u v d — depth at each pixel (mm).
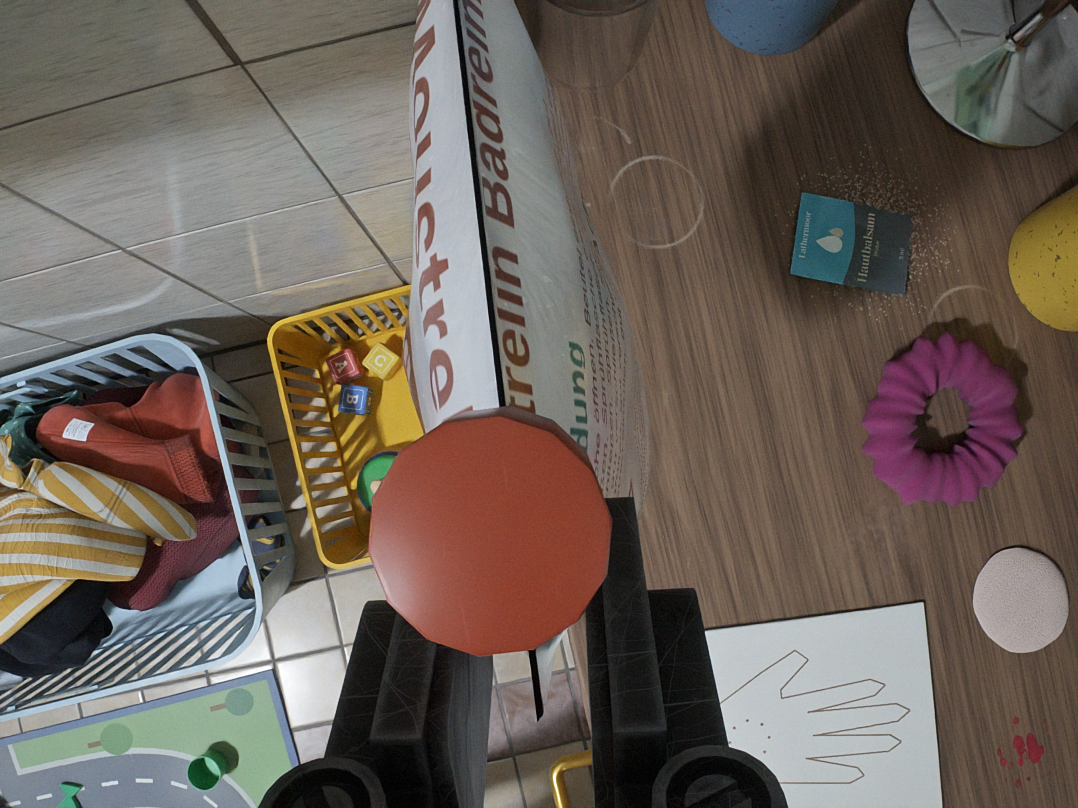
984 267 441
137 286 846
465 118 116
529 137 127
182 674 935
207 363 1237
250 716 1189
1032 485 431
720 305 438
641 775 81
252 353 1239
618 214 442
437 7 127
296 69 507
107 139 531
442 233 122
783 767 415
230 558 1209
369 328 1243
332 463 1226
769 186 444
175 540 995
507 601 71
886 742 416
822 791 414
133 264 779
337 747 87
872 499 430
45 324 891
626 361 165
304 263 912
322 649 1204
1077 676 423
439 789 84
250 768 1182
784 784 414
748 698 418
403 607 71
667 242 441
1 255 671
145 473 979
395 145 659
